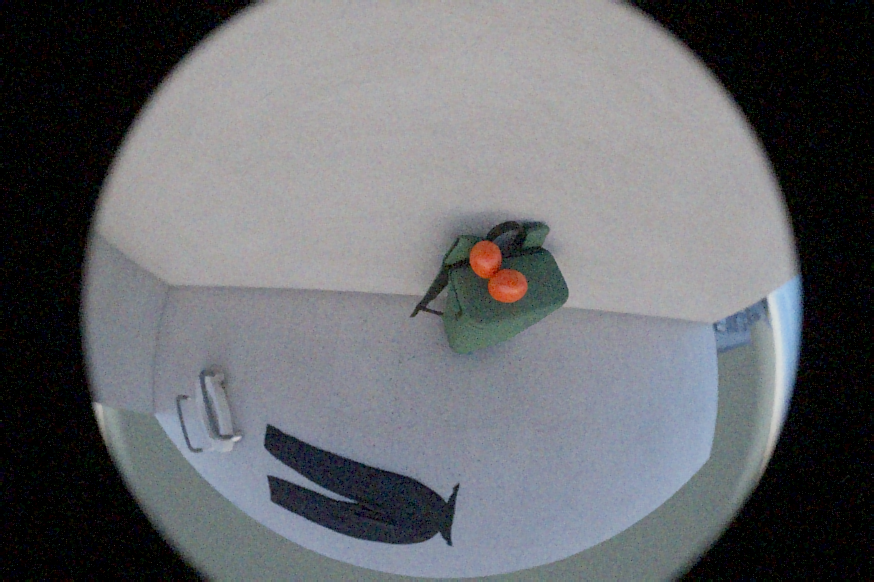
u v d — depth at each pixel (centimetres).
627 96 10.6
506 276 37.1
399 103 21.2
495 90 18.2
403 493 66.8
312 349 87.6
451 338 73.6
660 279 55.8
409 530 59.2
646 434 71.0
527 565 47.1
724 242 21.3
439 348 89.5
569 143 23.9
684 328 93.2
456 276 45.4
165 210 22.5
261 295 96.0
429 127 25.7
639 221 34.7
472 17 6.8
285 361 84.9
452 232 53.0
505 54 12.0
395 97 20.1
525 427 78.3
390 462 72.7
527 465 72.1
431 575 46.9
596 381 84.1
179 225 33.2
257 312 92.6
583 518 57.0
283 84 12.6
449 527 61.1
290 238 55.0
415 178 36.7
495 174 34.2
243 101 11.5
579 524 55.6
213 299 94.6
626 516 50.3
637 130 15.2
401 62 14.3
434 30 9.3
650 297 72.4
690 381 78.6
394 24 7.8
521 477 70.1
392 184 38.2
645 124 13.2
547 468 70.9
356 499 64.0
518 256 47.6
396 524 60.1
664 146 14.4
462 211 45.2
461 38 10.4
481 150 29.4
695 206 20.6
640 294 71.5
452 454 74.7
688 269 43.1
